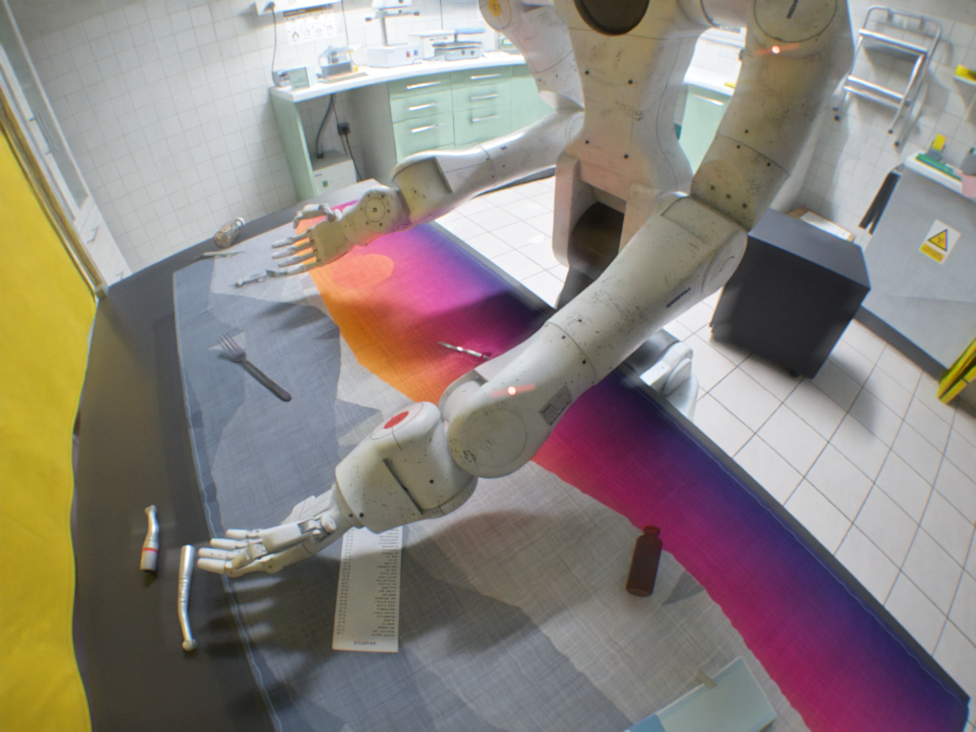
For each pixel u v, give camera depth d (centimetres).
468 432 36.8
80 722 28.1
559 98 65.0
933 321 136.2
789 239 130.8
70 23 120.9
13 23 97.3
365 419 58.2
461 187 62.6
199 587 41.9
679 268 37.6
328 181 224.7
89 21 125.4
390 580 43.1
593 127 54.7
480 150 63.7
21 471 40.0
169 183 203.1
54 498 45.1
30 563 34.2
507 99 230.1
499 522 47.4
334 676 36.0
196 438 56.8
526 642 38.1
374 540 46.3
